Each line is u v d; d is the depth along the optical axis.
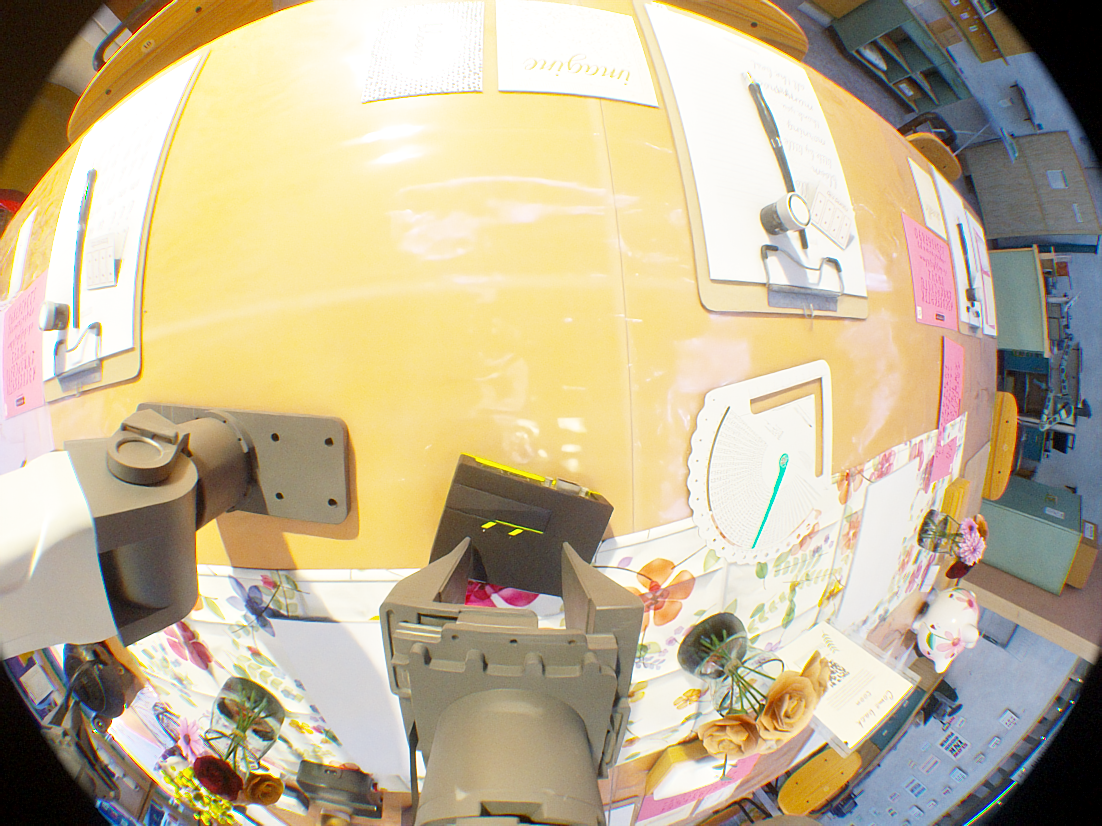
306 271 0.196
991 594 0.870
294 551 0.214
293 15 0.143
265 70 0.153
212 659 0.200
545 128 0.214
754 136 0.241
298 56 0.159
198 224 0.167
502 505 0.213
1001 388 1.629
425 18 0.176
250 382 0.196
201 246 0.171
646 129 0.228
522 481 0.213
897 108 1.297
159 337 0.171
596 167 0.225
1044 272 0.578
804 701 0.165
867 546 0.343
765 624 0.318
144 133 0.121
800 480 0.295
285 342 0.198
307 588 0.217
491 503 0.211
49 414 0.126
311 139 0.180
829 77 1.118
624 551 0.263
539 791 0.060
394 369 0.216
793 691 0.171
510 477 0.212
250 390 0.196
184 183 0.156
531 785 0.062
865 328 0.300
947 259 0.352
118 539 0.061
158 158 0.136
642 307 0.244
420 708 0.102
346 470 0.211
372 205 0.199
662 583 0.275
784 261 0.259
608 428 0.249
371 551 0.226
